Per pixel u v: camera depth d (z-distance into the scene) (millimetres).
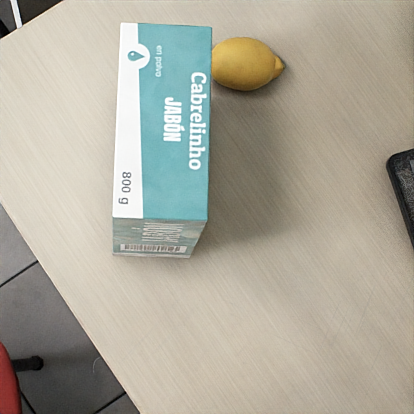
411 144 1011
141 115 796
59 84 991
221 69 967
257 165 993
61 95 990
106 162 981
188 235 850
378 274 984
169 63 805
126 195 784
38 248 961
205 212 787
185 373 952
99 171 979
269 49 977
